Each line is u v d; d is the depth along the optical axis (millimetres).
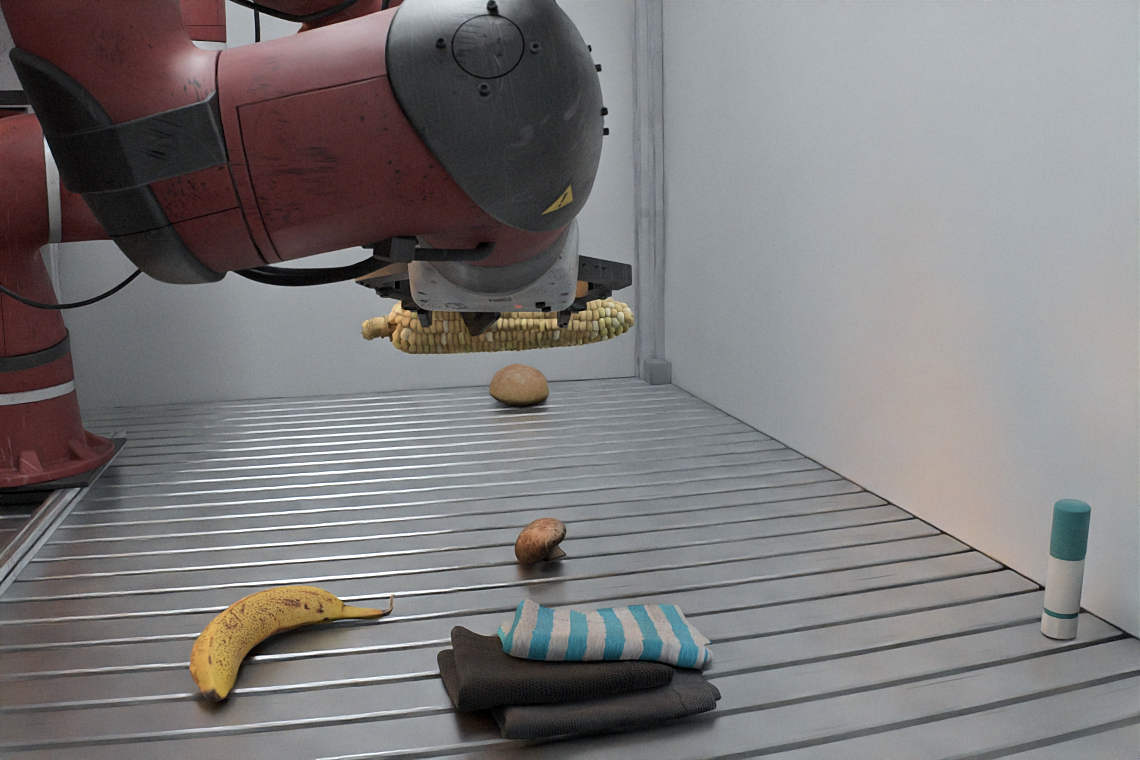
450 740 541
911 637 654
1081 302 674
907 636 656
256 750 526
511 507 966
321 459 1153
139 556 838
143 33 320
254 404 1474
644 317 1598
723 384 1370
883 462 960
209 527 908
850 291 1007
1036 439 731
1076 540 621
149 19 323
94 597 744
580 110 346
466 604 732
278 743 534
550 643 595
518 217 372
